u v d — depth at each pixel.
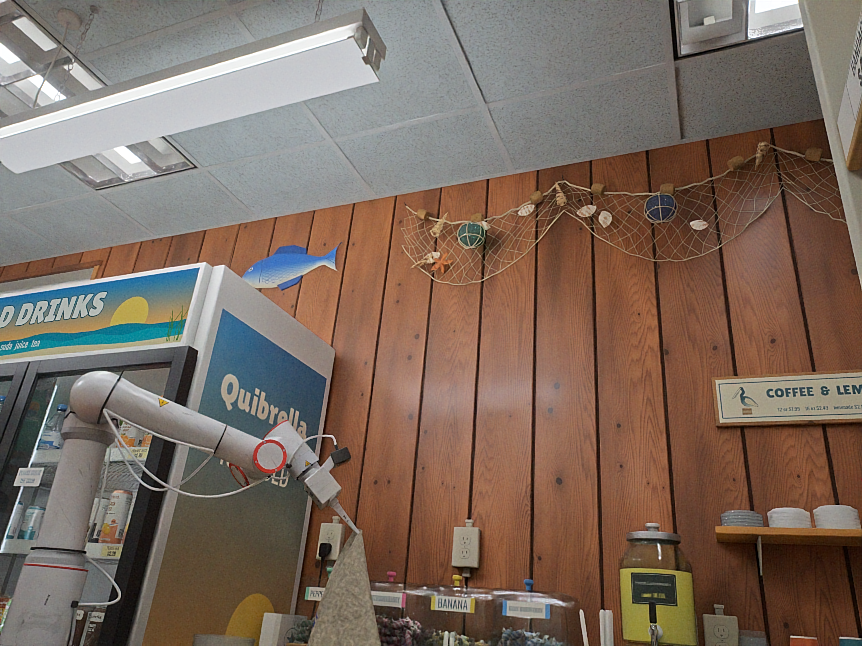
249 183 2.766
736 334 1.978
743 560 1.724
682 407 1.947
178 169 2.707
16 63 2.322
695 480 1.850
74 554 1.395
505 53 2.040
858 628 1.580
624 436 1.976
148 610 1.564
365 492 2.224
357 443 2.316
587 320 2.182
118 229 3.203
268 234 2.948
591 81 2.105
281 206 2.904
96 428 1.481
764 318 1.967
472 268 2.447
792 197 2.093
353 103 2.287
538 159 2.477
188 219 3.065
